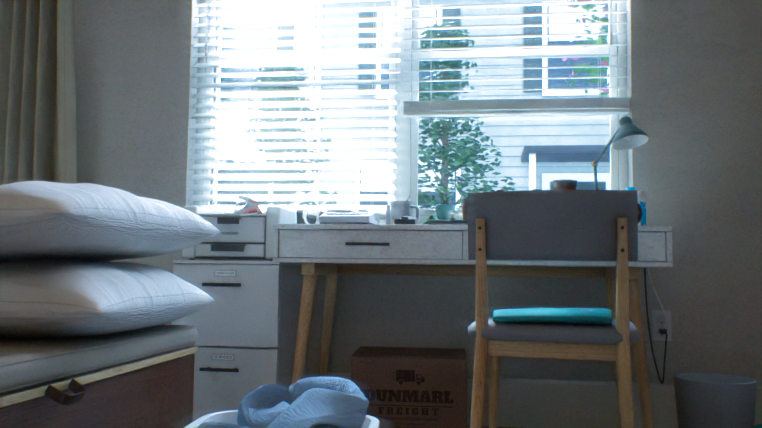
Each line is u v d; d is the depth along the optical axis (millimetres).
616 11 2979
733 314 2837
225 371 2576
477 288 1969
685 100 2919
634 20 2969
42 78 3116
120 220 1425
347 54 3207
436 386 2599
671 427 2824
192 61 3233
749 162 2870
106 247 1461
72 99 3129
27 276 1358
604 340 1880
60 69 3110
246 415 1582
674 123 2919
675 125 2918
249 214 2691
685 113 2916
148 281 1560
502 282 2963
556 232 1898
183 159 3182
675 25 2946
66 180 3088
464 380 2592
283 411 1583
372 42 3109
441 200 3007
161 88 3219
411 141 3141
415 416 2598
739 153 2878
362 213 2500
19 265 1410
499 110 3012
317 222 2572
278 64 3166
